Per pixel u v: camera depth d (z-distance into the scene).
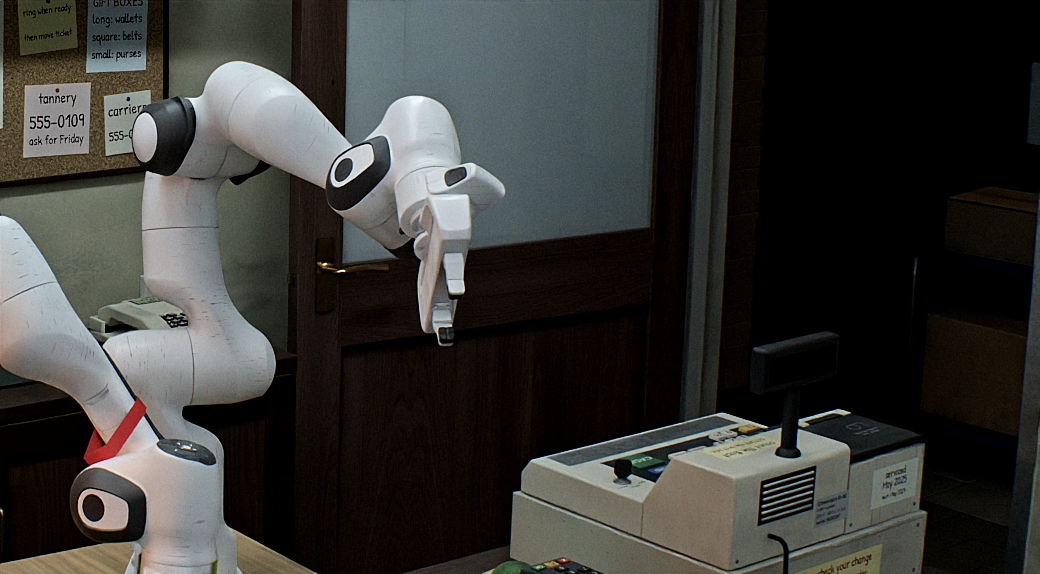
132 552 3.334
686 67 4.801
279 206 4.678
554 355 4.771
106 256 4.452
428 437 4.651
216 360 3.089
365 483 4.596
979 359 6.176
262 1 4.579
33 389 4.005
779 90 6.321
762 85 6.033
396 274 4.534
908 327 6.310
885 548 2.881
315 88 4.381
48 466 3.972
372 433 4.584
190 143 3.021
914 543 2.919
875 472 2.857
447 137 2.690
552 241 4.704
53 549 4.003
